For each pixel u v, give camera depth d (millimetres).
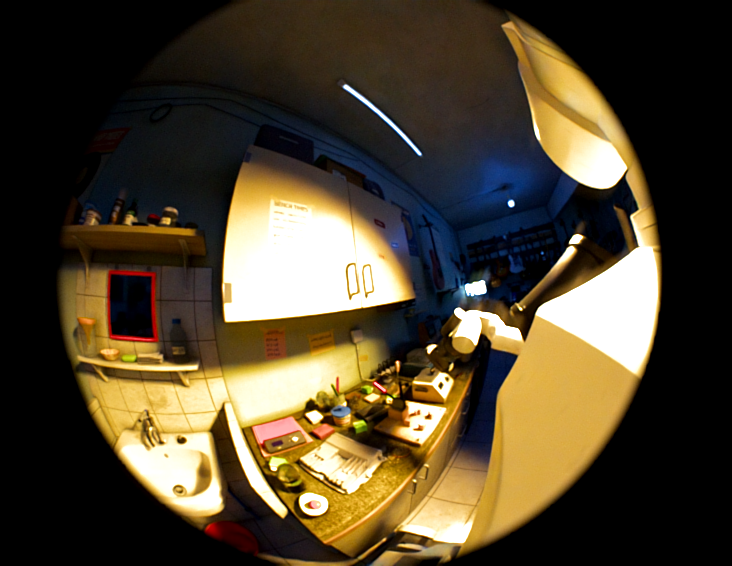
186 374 345
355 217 730
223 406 410
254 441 362
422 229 2183
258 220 425
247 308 367
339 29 282
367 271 715
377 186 1092
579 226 1663
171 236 306
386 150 1563
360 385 911
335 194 669
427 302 1839
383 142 1445
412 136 1352
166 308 359
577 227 1717
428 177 2052
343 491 193
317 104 927
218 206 572
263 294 405
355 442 386
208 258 526
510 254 3071
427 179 2098
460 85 660
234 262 363
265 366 606
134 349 205
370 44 419
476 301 3214
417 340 1536
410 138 1381
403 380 897
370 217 811
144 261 307
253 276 394
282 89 706
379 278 764
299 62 509
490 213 3147
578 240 84
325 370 809
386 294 778
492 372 1686
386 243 863
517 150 1206
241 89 567
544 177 1502
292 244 494
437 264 1938
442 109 967
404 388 797
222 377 456
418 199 2393
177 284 410
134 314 237
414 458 301
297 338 749
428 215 2563
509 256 3027
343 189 711
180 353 319
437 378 662
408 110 1033
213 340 477
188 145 421
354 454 330
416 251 1870
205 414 339
